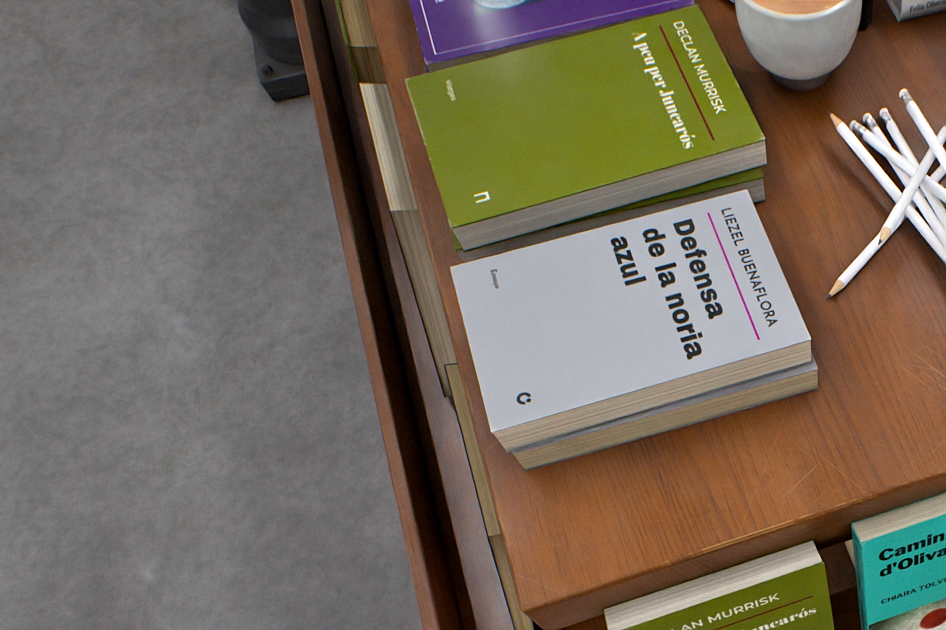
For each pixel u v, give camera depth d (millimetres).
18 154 1698
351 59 624
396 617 1360
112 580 1375
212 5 1861
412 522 666
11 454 1454
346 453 1465
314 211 1657
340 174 795
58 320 1555
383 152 586
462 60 557
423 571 651
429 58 553
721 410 484
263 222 1645
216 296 1580
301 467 1454
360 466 1457
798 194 549
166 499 1428
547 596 447
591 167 500
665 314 460
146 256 1611
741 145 509
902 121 574
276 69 1725
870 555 499
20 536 1400
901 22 609
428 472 736
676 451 479
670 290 466
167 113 1744
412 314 794
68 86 1767
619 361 448
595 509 465
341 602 1367
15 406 1489
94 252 1613
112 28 1831
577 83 525
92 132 1722
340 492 1438
